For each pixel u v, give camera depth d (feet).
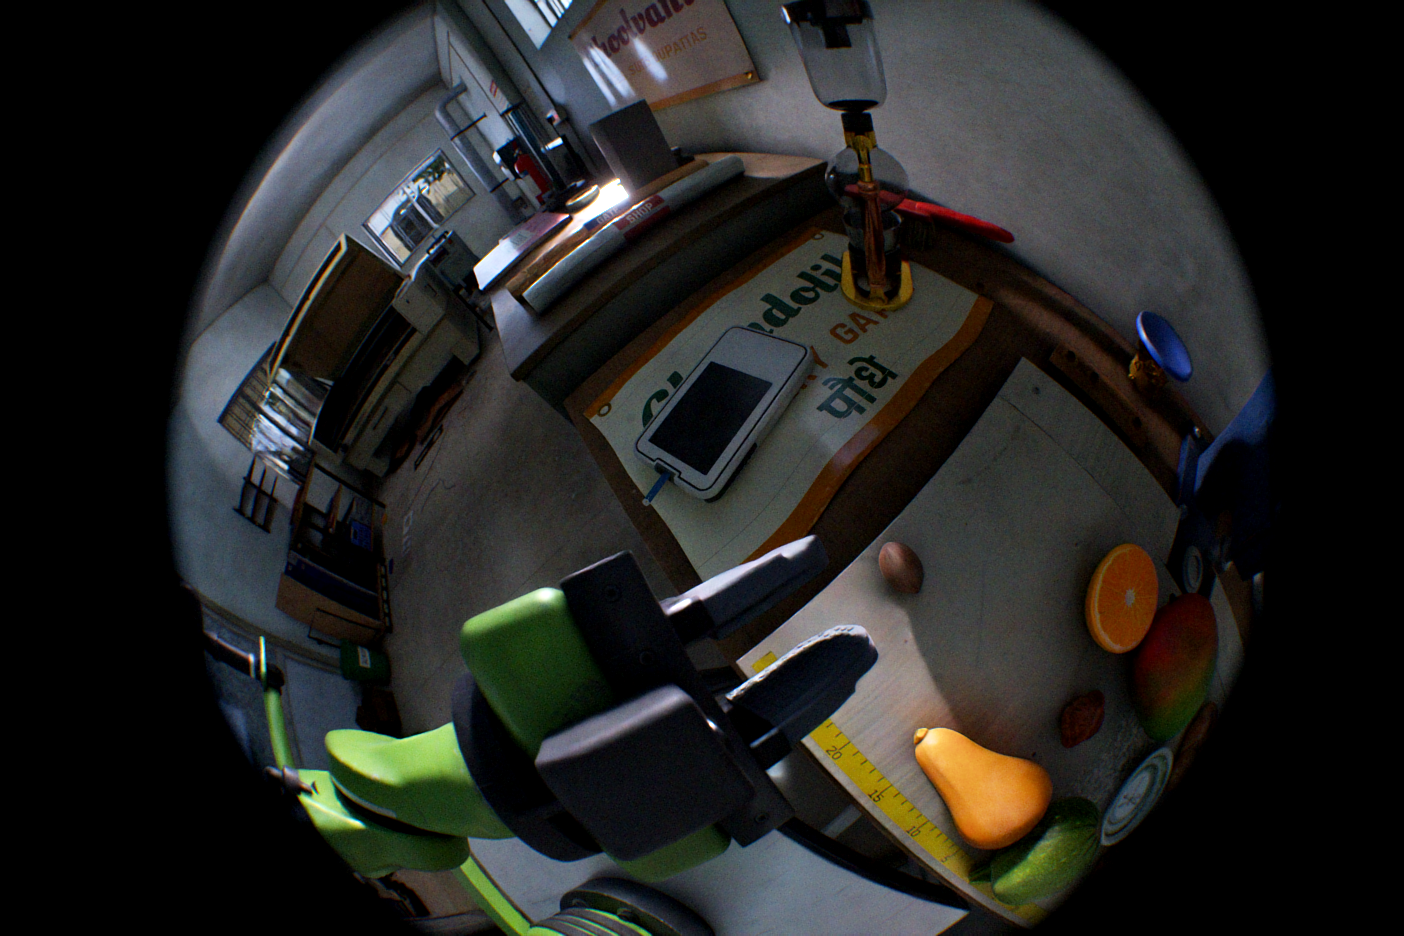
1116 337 0.826
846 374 1.183
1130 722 0.275
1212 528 0.321
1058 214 0.784
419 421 8.381
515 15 1.182
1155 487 0.508
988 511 0.737
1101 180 0.458
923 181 1.290
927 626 0.680
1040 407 0.781
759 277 1.572
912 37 0.550
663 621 0.273
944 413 1.008
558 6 1.254
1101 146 0.333
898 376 1.115
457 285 7.443
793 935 0.369
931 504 0.801
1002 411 0.825
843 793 0.624
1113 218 0.530
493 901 0.277
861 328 1.254
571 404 1.600
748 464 1.154
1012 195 0.928
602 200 2.439
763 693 0.352
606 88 2.209
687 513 1.142
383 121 4.122
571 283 1.590
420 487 6.711
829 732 0.639
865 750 0.591
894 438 1.033
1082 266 0.848
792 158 1.727
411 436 8.081
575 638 0.246
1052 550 0.624
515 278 1.732
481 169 6.826
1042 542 0.644
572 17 1.218
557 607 0.250
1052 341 0.953
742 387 1.186
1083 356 0.875
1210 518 0.332
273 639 2.242
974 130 0.805
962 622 0.652
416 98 4.574
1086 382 0.782
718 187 1.745
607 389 1.546
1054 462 0.706
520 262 2.372
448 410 7.728
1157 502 0.490
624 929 0.345
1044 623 0.560
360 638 4.634
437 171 11.648
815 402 1.176
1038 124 0.518
